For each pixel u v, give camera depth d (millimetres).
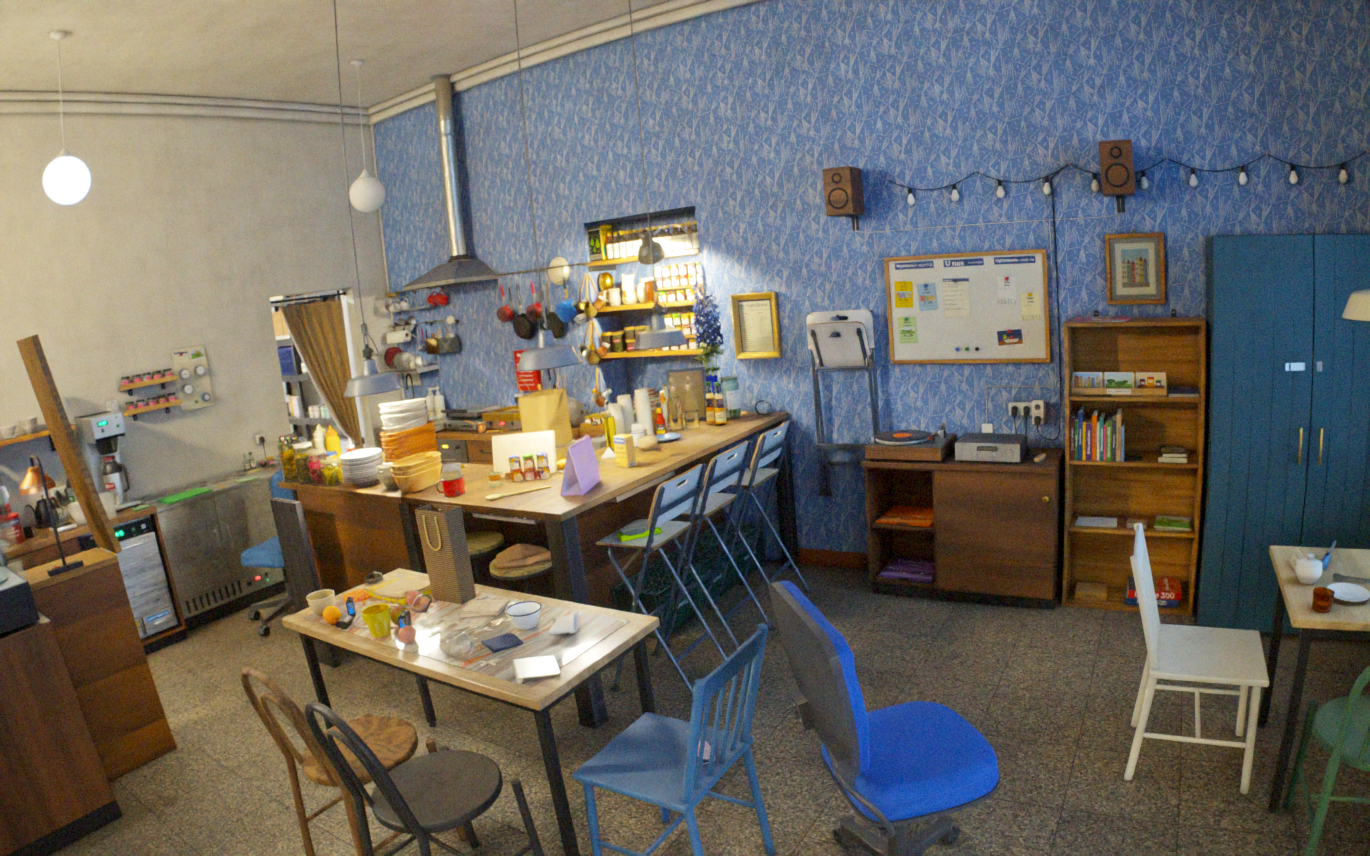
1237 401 3243
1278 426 3173
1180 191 3574
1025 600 4097
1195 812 2336
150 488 4709
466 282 5959
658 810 2744
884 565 4638
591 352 5357
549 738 2230
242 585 4899
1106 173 3524
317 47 4350
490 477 3606
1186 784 2488
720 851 2498
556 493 3448
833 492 4892
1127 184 3490
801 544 5083
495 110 5500
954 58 3950
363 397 6365
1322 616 2059
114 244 4399
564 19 4661
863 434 4712
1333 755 1819
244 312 5310
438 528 2822
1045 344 4074
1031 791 2615
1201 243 3582
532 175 5462
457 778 2259
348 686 3803
